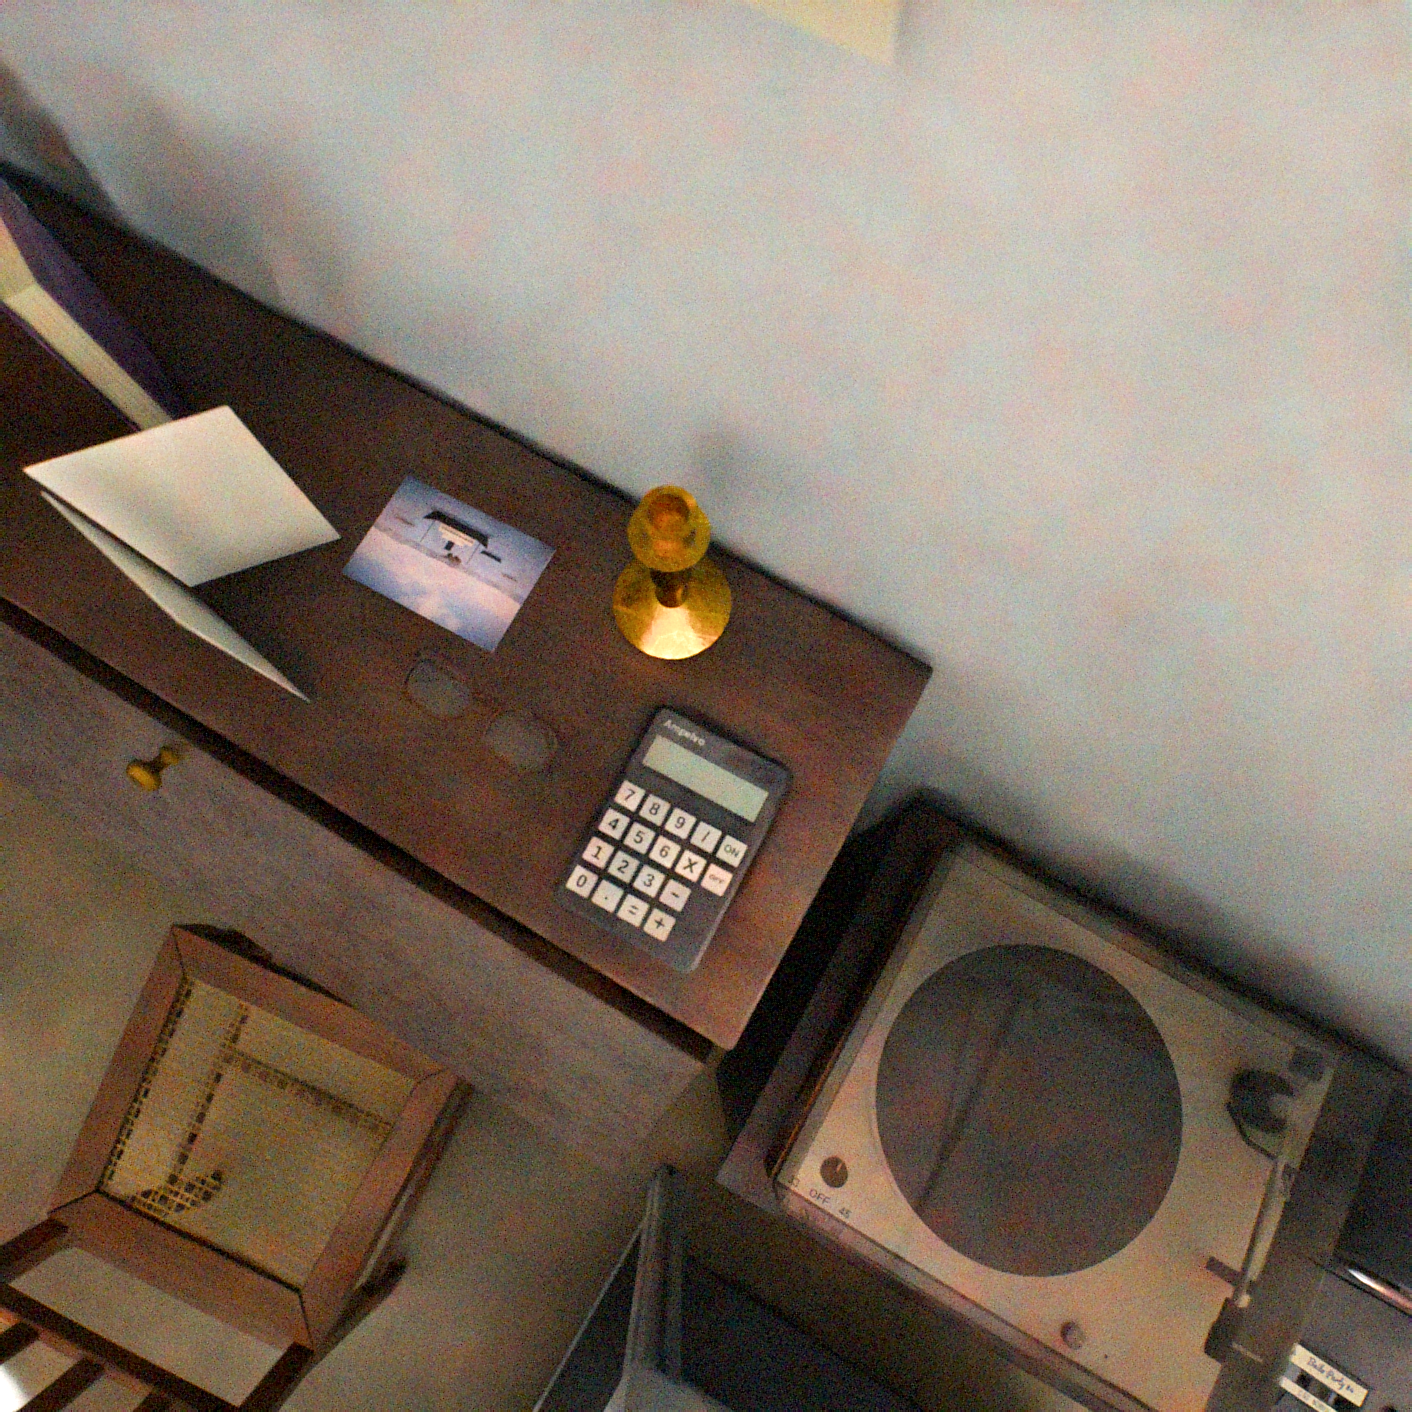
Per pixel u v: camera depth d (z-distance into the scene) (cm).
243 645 57.1
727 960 55.8
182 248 69.0
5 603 64.4
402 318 59.3
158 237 69.6
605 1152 76.2
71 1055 151.1
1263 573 36.8
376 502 63.7
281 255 60.6
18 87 58.5
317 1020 110.8
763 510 56.3
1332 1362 75.9
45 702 69.6
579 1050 64.0
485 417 67.0
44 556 62.4
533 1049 68.1
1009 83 24.7
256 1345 140.0
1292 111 21.5
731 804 56.5
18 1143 147.3
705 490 58.2
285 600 61.7
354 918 67.9
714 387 46.8
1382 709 40.3
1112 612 45.4
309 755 58.9
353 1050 109.9
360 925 68.2
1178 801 61.3
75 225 69.9
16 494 63.6
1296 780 50.1
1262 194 23.7
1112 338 30.6
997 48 24.1
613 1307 121.8
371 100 40.5
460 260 48.9
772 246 35.4
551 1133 79.8
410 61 36.8
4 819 161.6
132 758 68.3
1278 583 36.8
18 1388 137.4
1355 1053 83.7
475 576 62.1
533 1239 144.6
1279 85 21.1
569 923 56.2
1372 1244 71.3
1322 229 23.6
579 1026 61.2
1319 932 68.4
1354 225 23.0
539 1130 149.0
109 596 61.7
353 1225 104.8
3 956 155.2
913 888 81.9
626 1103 66.5
